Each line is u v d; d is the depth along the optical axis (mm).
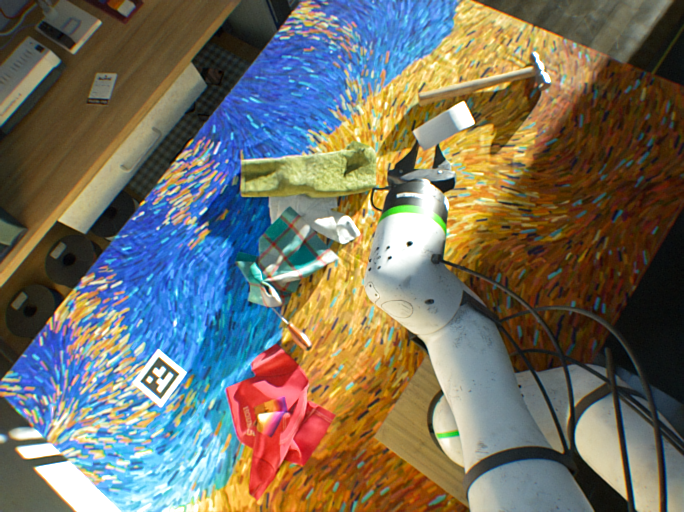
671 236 1685
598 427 637
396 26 1259
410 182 697
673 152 1053
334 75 1246
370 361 1029
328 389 1026
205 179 1219
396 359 1021
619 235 1021
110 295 1169
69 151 1251
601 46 1936
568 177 1074
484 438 525
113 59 1316
